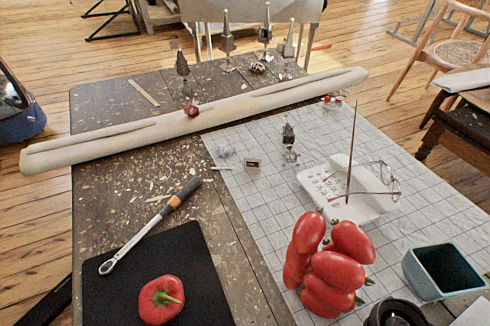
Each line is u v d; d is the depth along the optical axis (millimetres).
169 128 846
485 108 1297
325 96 933
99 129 845
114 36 3141
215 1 1623
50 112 2221
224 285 556
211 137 867
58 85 2493
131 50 2975
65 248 1429
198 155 813
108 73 2644
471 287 498
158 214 648
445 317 521
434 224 650
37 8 3760
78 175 762
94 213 677
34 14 3615
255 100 940
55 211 1583
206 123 869
